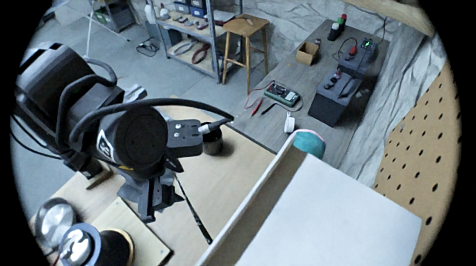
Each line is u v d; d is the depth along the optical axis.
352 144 0.710
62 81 0.160
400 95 0.399
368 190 0.116
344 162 0.666
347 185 0.119
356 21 1.332
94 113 0.148
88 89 0.191
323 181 0.121
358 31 1.325
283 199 0.116
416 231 0.099
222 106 1.983
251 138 0.808
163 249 0.454
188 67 2.382
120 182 0.577
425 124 0.167
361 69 0.814
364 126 0.663
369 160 0.387
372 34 1.320
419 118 0.188
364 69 0.807
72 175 1.567
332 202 0.113
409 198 0.133
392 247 0.096
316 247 0.099
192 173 0.590
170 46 2.691
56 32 3.409
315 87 0.973
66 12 3.342
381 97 0.621
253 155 0.620
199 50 2.373
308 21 1.562
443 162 0.110
